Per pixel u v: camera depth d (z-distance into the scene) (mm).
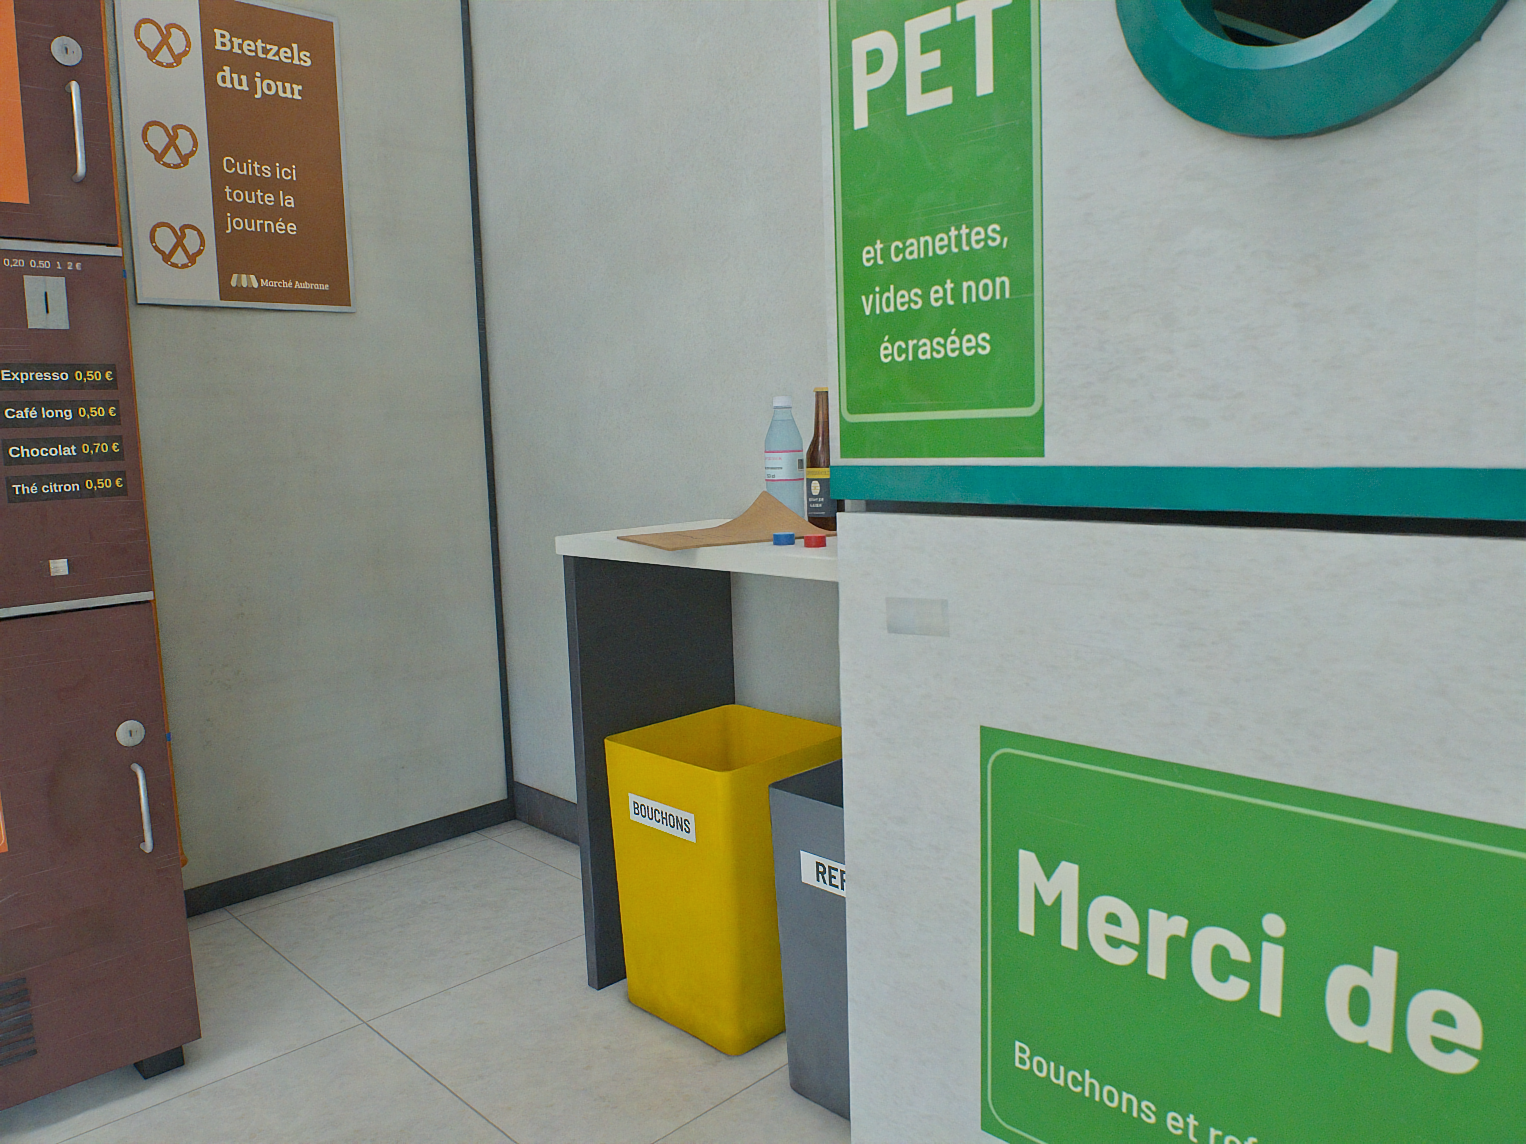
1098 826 695
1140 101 624
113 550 1554
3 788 1474
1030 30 666
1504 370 513
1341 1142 605
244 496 2278
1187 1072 669
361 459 2452
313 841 2429
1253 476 601
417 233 2507
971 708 755
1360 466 563
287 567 2351
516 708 2740
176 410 2174
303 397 2351
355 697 2478
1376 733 572
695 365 2135
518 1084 1637
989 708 745
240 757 2306
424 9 2478
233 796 2301
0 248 1430
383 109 2429
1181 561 638
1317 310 570
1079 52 646
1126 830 681
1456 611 539
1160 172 620
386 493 2498
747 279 2010
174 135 2123
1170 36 572
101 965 1574
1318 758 594
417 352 2528
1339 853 591
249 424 2276
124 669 1574
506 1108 1578
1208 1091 660
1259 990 631
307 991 1933
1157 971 676
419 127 2492
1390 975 578
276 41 2245
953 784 773
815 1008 1538
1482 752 537
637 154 2187
